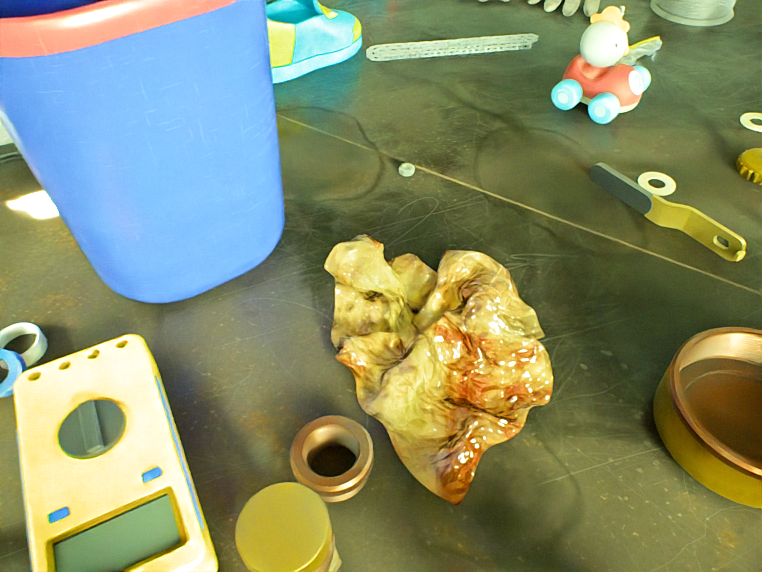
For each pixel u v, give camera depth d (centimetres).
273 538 30.7
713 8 79.2
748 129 64.4
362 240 47.3
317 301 49.6
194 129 38.3
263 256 50.4
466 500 38.2
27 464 36.3
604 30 62.7
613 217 55.6
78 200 39.2
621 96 64.6
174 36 33.8
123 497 34.8
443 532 36.9
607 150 62.5
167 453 36.6
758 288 49.4
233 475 39.6
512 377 43.1
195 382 44.5
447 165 61.4
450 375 44.1
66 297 50.5
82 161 36.4
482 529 36.9
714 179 58.9
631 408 42.3
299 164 62.1
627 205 56.6
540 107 68.1
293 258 52.9
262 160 44.1
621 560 35.5
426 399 42.5
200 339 47.2
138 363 41.1
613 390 43.3
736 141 63.0
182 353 46.3
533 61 75.1
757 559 35.4
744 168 58.4
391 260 49.9
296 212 57.0
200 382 44.5
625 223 55.0
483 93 70.4
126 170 37.6
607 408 42.3
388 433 40.5
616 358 45.1
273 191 47.5
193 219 43.0
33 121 34.3
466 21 82.8
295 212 57.0
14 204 58.8
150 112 35.9
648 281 50.2
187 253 44.7
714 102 68.0
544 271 51.2
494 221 55.6
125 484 35.3
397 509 37.9
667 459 39.7
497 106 68.5
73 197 39.0
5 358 43.7
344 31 73.7
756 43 76.9
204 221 43.7
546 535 36.6
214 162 40.9
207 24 34.5
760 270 50.7
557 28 80.8
